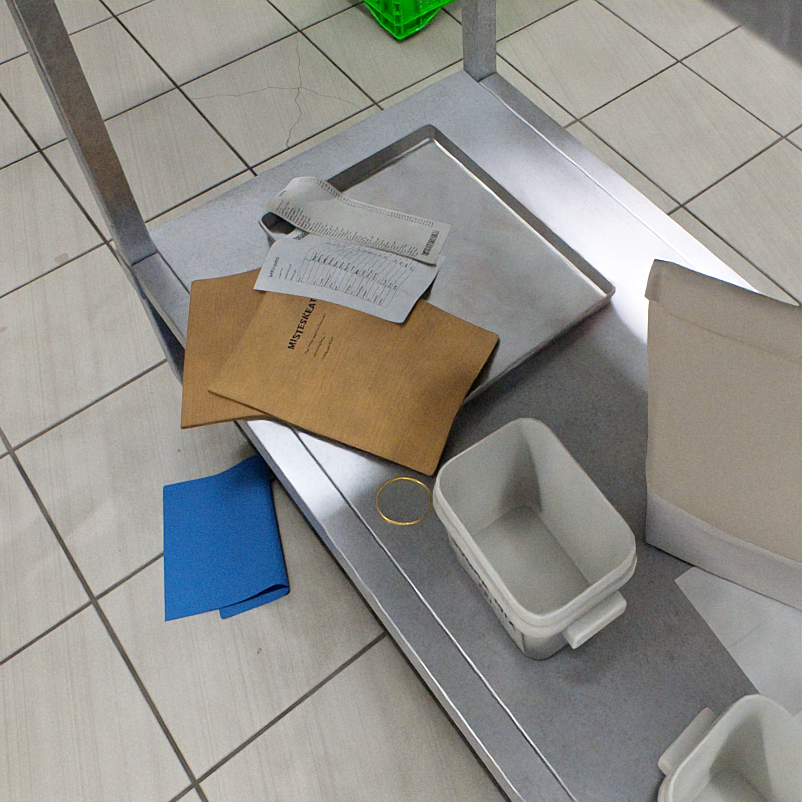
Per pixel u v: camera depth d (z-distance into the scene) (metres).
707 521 0.750
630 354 0.920
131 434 1.166
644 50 1.626
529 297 0.955
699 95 1.560
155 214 1.380
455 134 1.096
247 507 1.087
